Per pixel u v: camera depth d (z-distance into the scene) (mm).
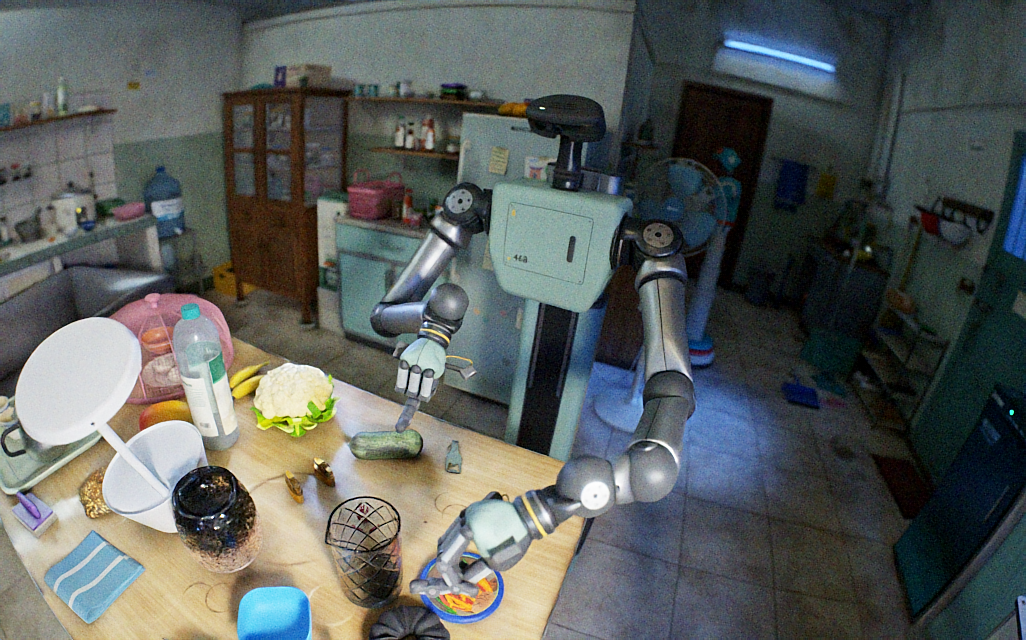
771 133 3832
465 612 560
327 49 2567
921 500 1686
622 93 2058
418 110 2505
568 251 972
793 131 3731
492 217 1034
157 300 994
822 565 1416
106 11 1736
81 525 543
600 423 2254
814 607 1240
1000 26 1206
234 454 790
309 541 645
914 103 2536
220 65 2709
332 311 2750
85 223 1838
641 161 4470
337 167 2709
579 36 2022
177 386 949
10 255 1446
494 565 481
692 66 3884
